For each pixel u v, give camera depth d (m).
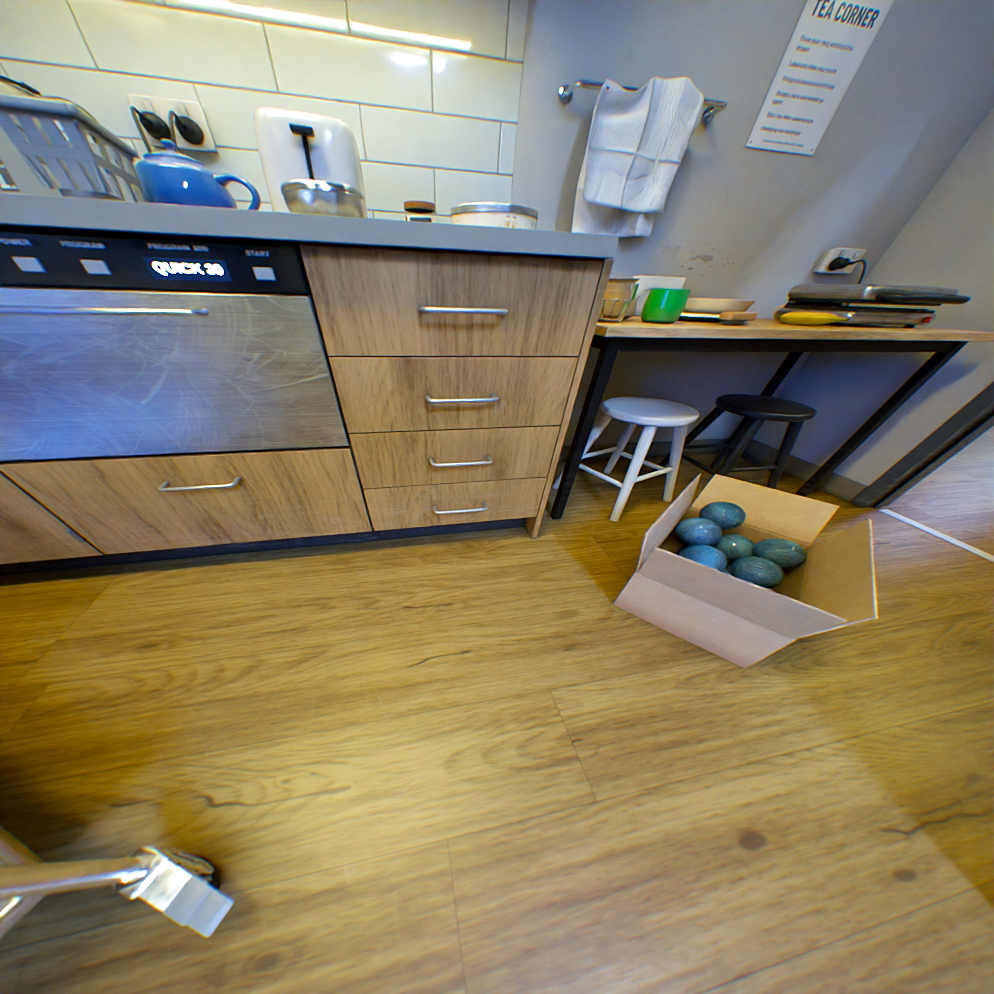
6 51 0.619
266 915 0.425
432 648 0.747
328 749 0.578
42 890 0.295
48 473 0.651
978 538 1.166
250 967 0.392
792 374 1.477
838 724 0.637
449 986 0.385
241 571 0.928
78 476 0.666
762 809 0.528
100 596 0.841
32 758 0.555
